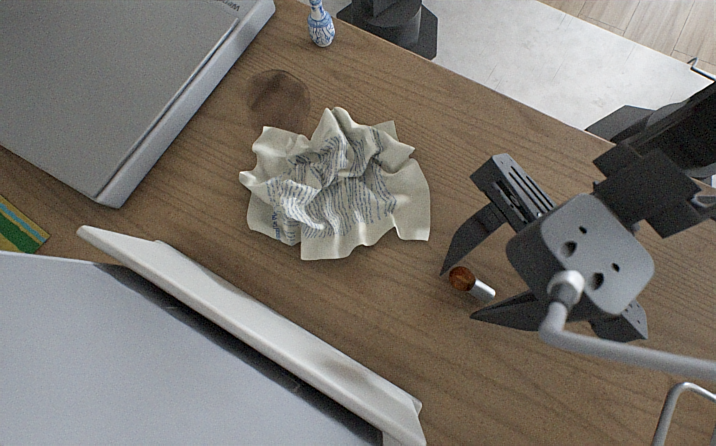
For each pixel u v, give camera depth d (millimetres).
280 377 210
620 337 204
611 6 1290
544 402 281
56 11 349
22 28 344
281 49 375
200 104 351
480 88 359
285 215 280
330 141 311
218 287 263
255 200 326
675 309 298
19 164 343
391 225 303
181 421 120
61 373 112
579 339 92
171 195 332
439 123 349
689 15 1273
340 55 372
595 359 289
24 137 312
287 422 161
